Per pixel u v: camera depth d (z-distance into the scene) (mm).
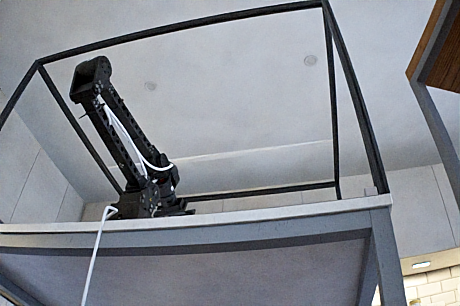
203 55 2451
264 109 2766
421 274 2538
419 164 3130
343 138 2942
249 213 907
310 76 2533
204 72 2550
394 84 2532
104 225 976
